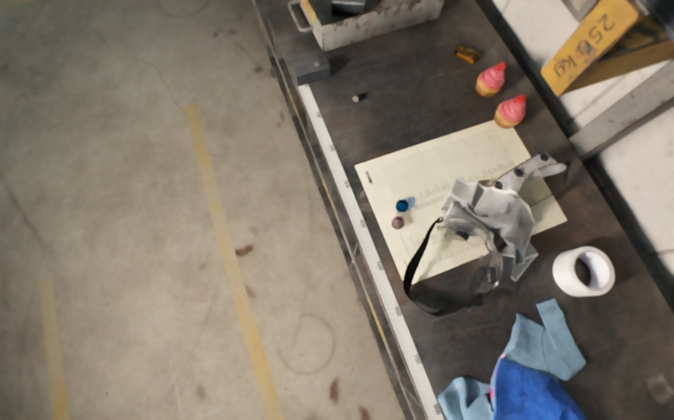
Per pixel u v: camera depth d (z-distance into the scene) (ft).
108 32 6.175
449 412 1.707
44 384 4.340
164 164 5.336
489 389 1.768
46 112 5.628
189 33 6.166
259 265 4.866
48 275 4.782
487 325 1.878
